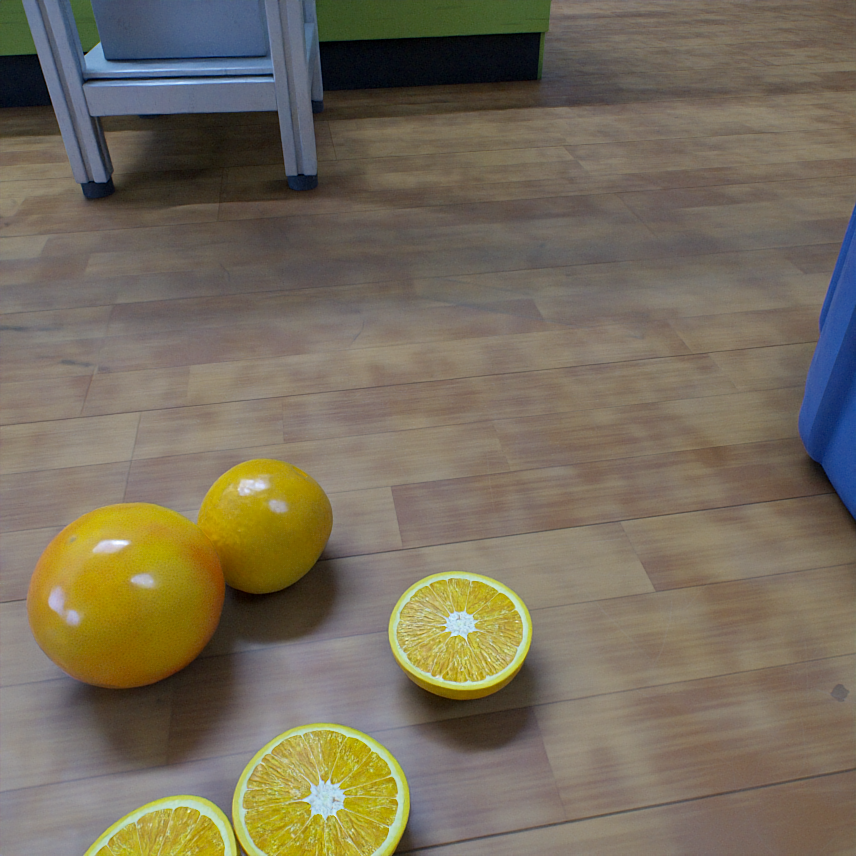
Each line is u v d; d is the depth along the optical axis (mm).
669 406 641
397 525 535
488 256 864
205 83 928
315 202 988
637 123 1239
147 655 386
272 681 438
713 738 410
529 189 1020
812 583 492
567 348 712
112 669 384
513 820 377
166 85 925
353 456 593
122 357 704
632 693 431
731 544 519
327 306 776
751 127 1220
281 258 862
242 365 693
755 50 1625
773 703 426
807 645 455
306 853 329
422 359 699
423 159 1112
